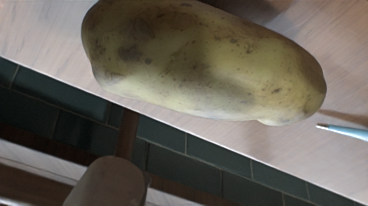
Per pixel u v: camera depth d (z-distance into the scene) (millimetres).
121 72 149
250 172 1009
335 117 243
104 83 161
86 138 794
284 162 286
